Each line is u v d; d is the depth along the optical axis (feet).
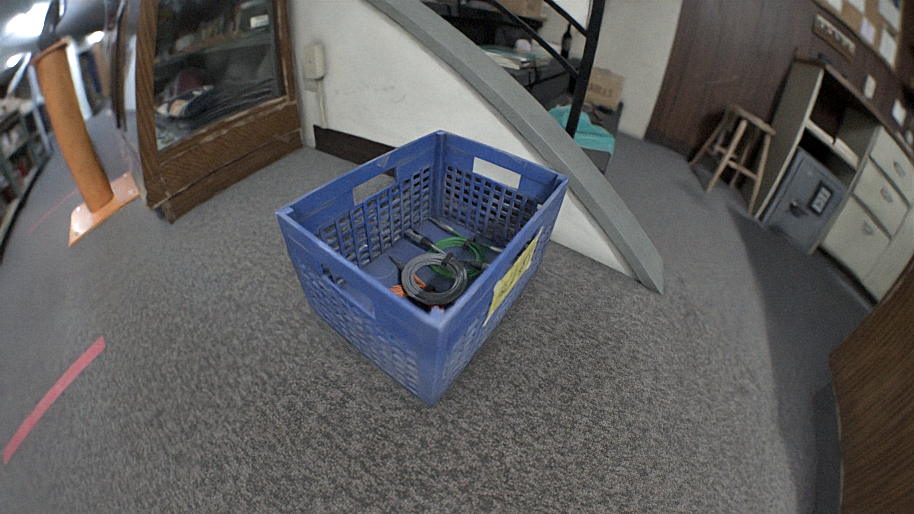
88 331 1.375
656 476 1.130
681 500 0.991
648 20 3.580
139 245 2.143
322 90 2.932
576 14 1.793
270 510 0.974
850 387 0.742
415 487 1.167
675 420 1.358
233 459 1.115
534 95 3.164
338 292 1.312
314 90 3.009
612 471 1.193
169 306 1.721
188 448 1.081
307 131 3.499
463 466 1.254
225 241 2.267
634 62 4.214
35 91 3.831
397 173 1.938
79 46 11.617
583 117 2.951
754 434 1.157
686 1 2.933
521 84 2.450
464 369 1.647
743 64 2.914
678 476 1.101
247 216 2.527
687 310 1.992
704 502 0.939
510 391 1.557
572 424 1.408
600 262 2.348
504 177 2.429
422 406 1.476
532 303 2.013
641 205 3.100
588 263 2.330
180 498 0.865
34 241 1.958
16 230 2.072
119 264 1.935
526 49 3.419
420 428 1.388
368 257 2.239
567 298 2.056
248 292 1.910
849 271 2.250
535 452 1.304
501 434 1.379
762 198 3.230
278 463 1.159
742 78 3.068
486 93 2.040
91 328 1.403
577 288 2.129
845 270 2.326
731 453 1.114
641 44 3.933
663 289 2.153
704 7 2.790
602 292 2.110
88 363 1.195
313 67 2.652
